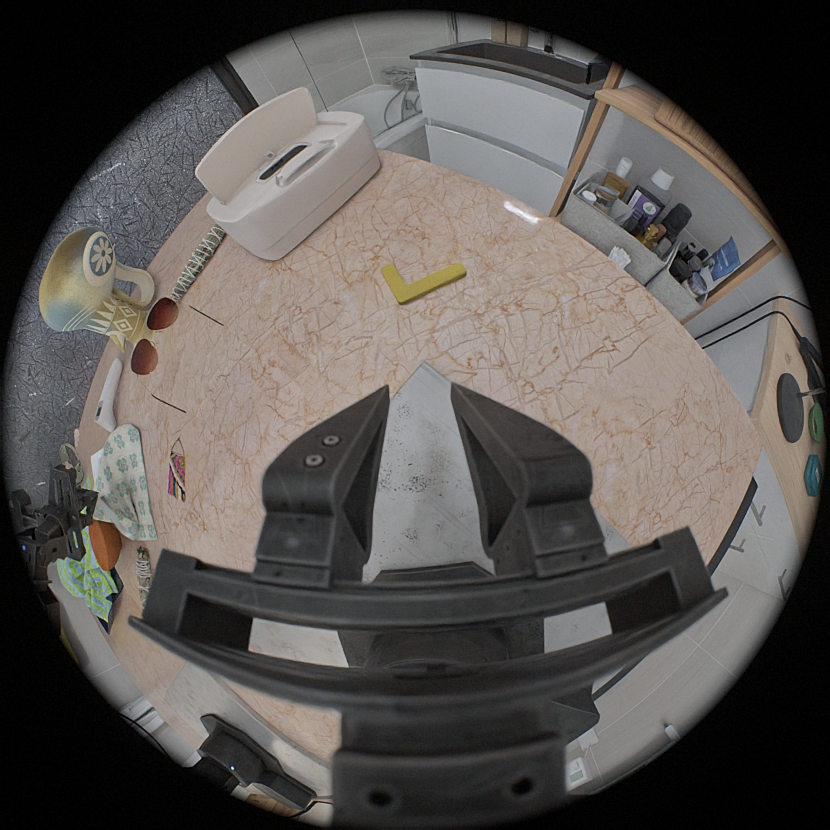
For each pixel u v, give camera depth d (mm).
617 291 234
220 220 218
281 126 199
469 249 264
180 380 317
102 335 369
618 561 51
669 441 213
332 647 235
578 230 448
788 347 202
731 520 184
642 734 344
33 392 233
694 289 310
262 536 57
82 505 213
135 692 421
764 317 251
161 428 318
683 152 201
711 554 186
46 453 311
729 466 192
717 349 428
